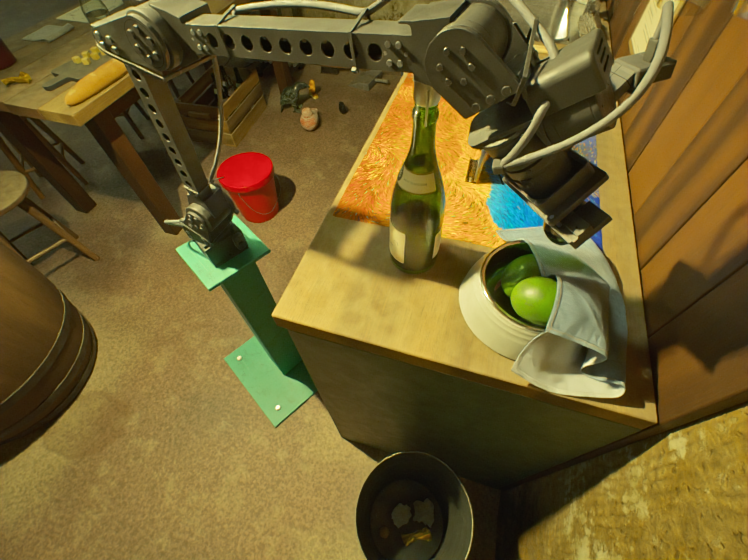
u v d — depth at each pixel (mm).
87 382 1498
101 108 1369
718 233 481
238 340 1596
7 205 1460
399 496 1213
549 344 517
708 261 487
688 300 509
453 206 753
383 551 1129
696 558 418
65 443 1363
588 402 520
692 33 674
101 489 1273
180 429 1384
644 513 522
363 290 637
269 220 2018
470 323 584
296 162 2310
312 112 2434
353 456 1319
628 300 616
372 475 919
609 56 294
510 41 327
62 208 2104
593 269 618
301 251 1883
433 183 506
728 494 398
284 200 2109
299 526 1200
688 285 516
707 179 529
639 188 740
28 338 1193
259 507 1233
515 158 342
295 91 2531
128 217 2051
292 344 1384
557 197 374
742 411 405
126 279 1800
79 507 1243
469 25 288
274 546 1171
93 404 1445
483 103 320
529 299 505
